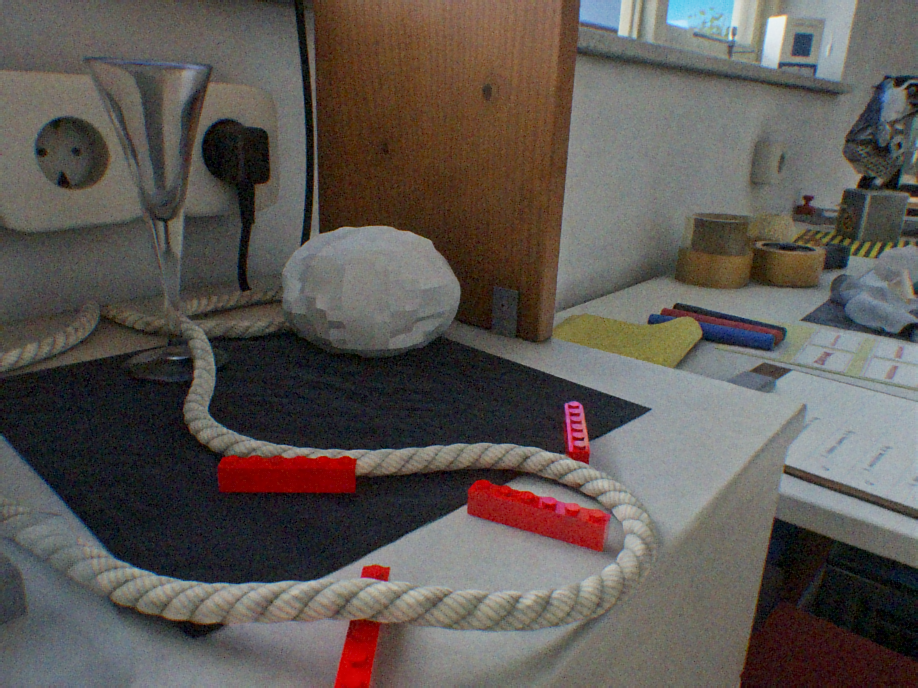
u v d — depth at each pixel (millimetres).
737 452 305
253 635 190
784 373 693
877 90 1418
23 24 409
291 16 543
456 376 375
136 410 319
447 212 456
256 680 175
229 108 472
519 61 399
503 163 421
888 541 445
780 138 1552
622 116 981
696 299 971
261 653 184
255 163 464
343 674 163
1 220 389
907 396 656
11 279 434
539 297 427
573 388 365
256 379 360
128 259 487
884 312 855
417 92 449
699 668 325
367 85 474
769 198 1590
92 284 472
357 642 175
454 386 361
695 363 719
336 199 517
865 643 800
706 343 784
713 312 842
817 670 757
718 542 299
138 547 223
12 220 388
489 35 408
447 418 324
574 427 292
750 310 926
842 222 1519
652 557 219
